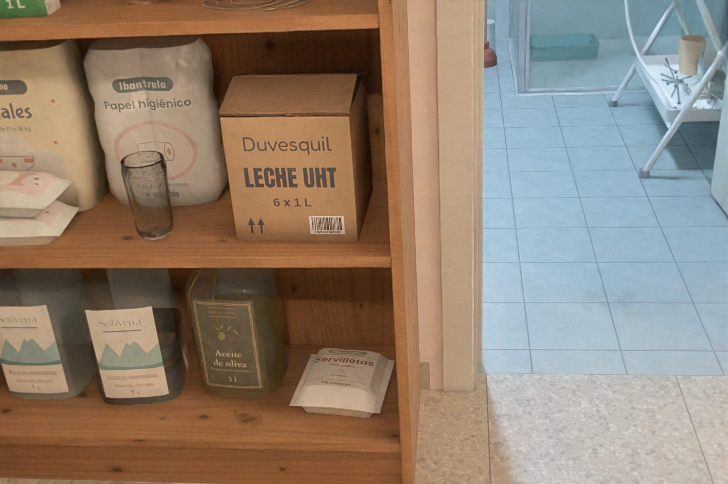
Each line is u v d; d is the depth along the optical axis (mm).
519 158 2975
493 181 2824
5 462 1713
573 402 1834
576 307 2149
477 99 1585
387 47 1233
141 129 1536
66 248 1486
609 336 2034
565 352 1989
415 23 1534
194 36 1523
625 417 1782
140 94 1510
